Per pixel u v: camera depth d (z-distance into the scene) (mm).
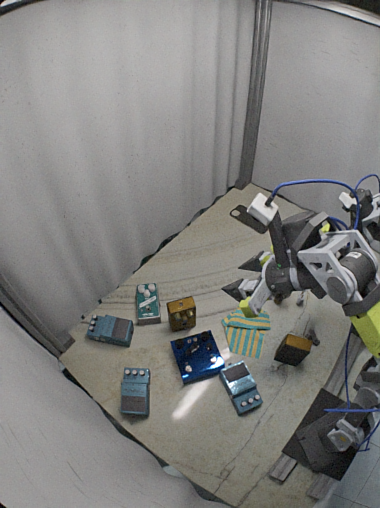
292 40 712
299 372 715
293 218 411
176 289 892
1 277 451
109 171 629
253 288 455
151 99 622
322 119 850
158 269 940
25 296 586
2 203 432
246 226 1074
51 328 718
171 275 926
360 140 798
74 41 365
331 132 866
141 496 223
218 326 812
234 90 861
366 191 523
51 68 363
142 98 589
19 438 135
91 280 781
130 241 835
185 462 558
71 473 162
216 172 1073
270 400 666
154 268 942
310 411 598
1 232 455
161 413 644
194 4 503
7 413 149
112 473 248
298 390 680
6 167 411
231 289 479
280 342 777
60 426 236
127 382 655
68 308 744
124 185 705
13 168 427
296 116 919
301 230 390
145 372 679
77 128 499
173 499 274
